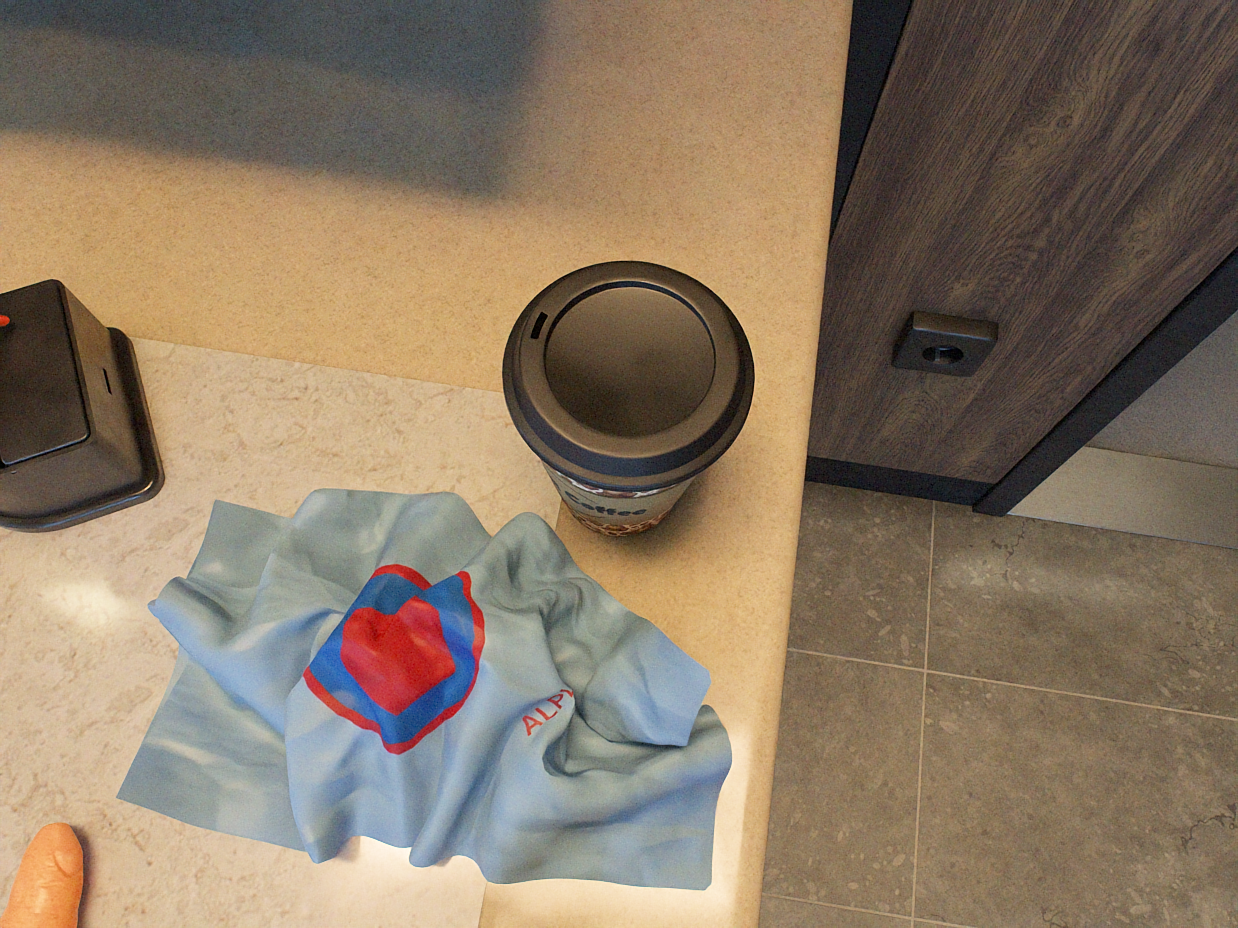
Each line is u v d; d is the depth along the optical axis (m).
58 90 0.504
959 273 0.896
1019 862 1.248
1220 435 1.466
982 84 0.688
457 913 0.372
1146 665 1.341
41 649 0.403
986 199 0.798
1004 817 1.266
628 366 0.329
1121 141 0.717
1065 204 0.789
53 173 0.486
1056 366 1.020
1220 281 0.840
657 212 0.487
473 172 0.493
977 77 0.683
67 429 0.380
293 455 0.436
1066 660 1.340
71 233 0.474
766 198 0.492
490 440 0.441
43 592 0.412
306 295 0.466
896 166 0.778
